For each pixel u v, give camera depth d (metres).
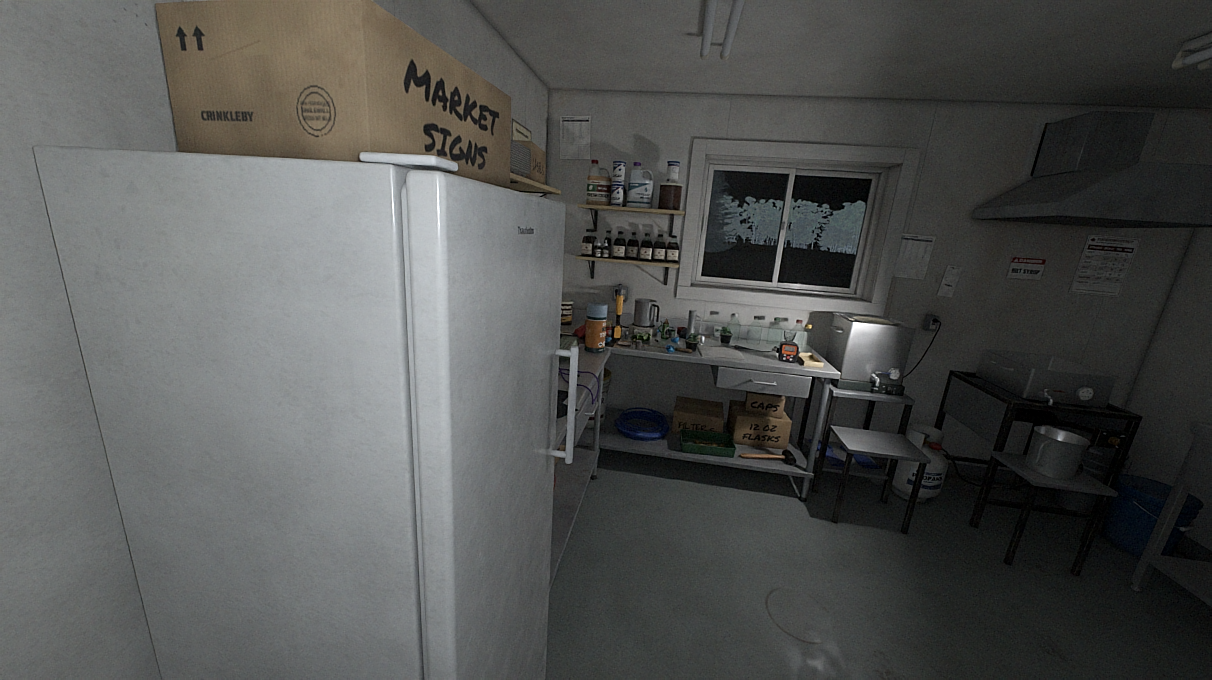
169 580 0.754
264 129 0.633
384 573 0.670
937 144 2.611
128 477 0.710
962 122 2.565
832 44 1.941
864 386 2.585
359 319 0.572
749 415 2.841
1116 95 2.279
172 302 0.614
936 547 2.306
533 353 0.940
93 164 0.581
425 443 0.601
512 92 2.309
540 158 2.109
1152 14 1.524
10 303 0.628
